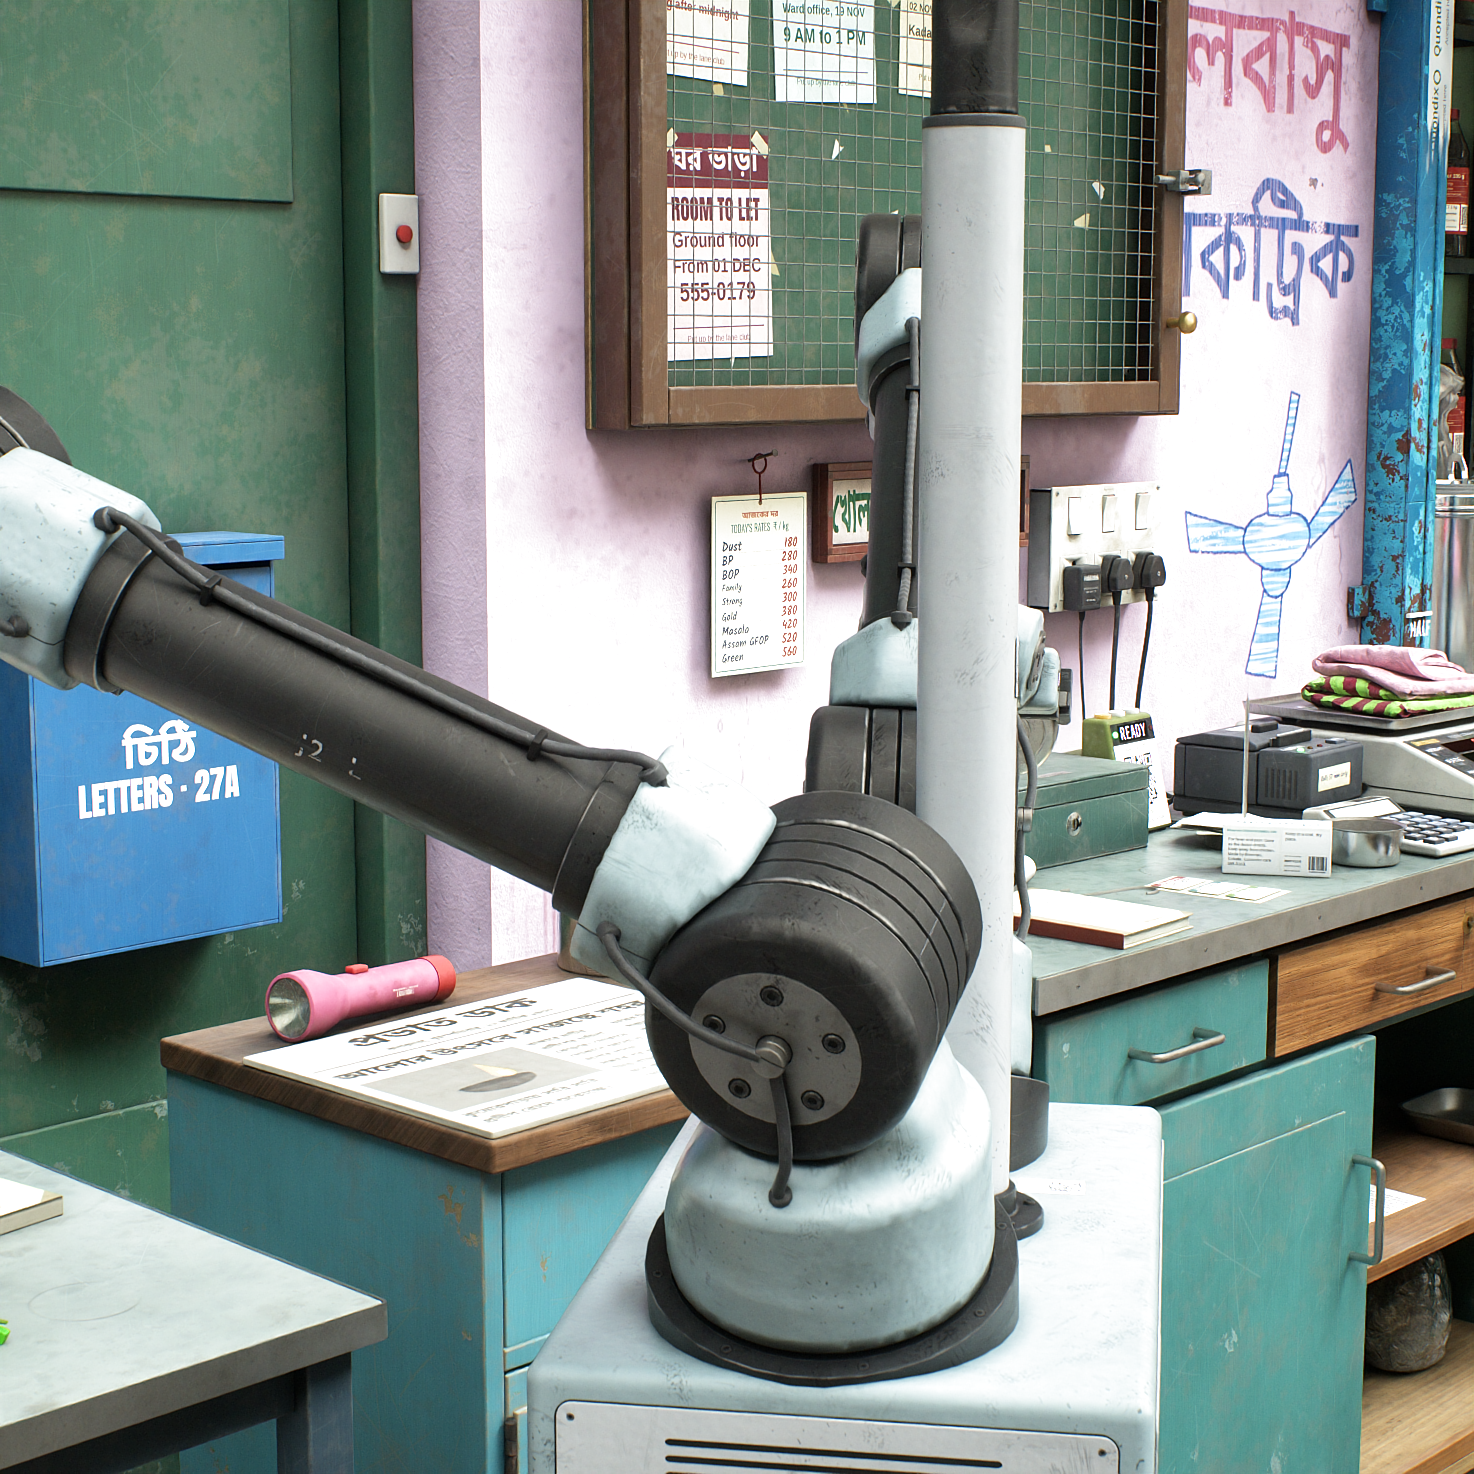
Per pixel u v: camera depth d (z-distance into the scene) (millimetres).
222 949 2337
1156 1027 2317
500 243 2318
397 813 1184
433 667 2411
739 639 2568
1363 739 2932
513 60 2308
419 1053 1980
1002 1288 1230
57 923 2113
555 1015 2094
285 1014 2043
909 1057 1117
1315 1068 2521
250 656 1178
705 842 1142
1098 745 2777
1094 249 2921
